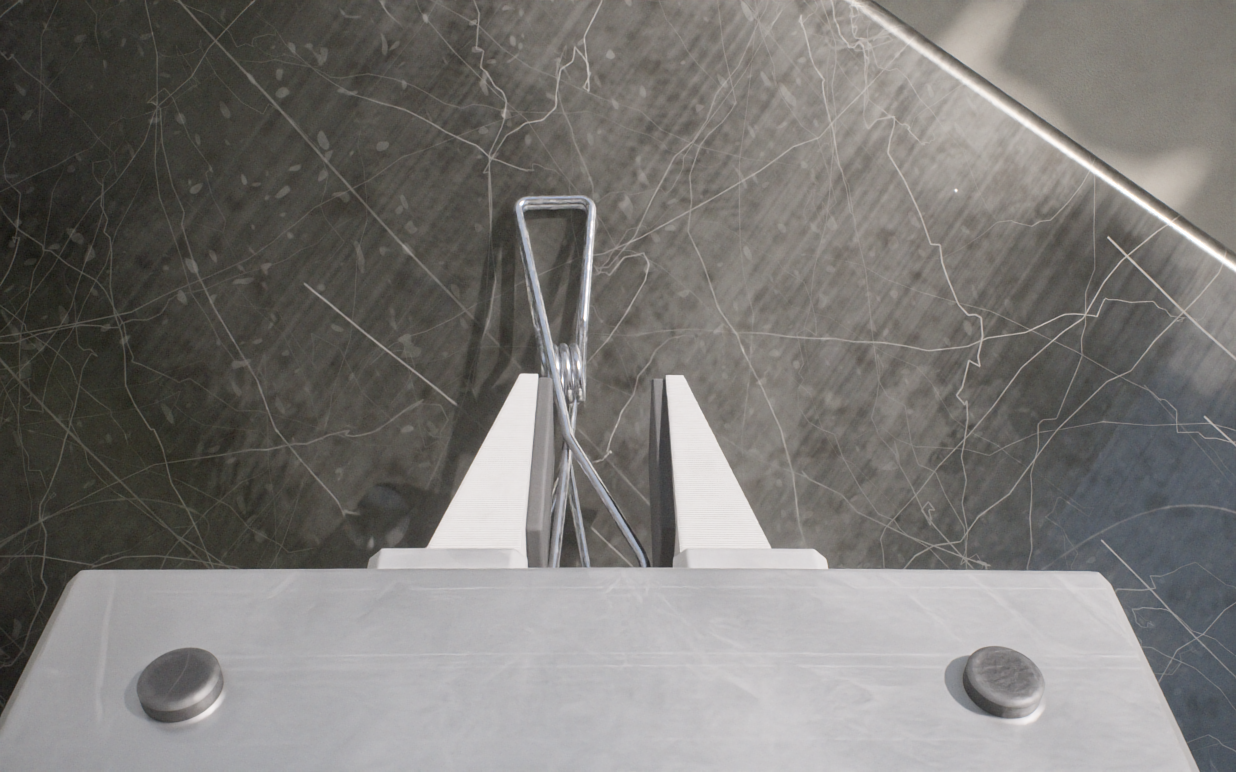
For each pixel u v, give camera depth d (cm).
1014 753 8.5
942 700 8.9
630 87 18.2
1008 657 9.0
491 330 17.7
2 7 17.5
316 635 9.2
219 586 9.6
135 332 17.3
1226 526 18.4
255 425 17.4
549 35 18.1
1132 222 18.6
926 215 18.4
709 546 12.7
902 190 18.4
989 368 18.3
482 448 14.1
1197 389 18.5
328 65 17.8
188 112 17.6
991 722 8.7
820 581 9.8
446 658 9.0
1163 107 101.1
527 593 9.6
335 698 8.7
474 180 17.9
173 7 17.7
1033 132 18.6
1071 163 18.6
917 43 18.6
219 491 17.2
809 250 18.2
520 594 9.6
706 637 9.3
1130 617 18.1
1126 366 18.4
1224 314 18.6
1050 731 8.7
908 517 18.0
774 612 9.5
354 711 8.6
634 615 9.4
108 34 17.6
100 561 17.1
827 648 9.2
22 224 17.3
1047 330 18.4
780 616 9.5
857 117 18.4
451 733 8.5
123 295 17.4
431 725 8.5
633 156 18.1
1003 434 18.2
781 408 18.0
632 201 18.0
